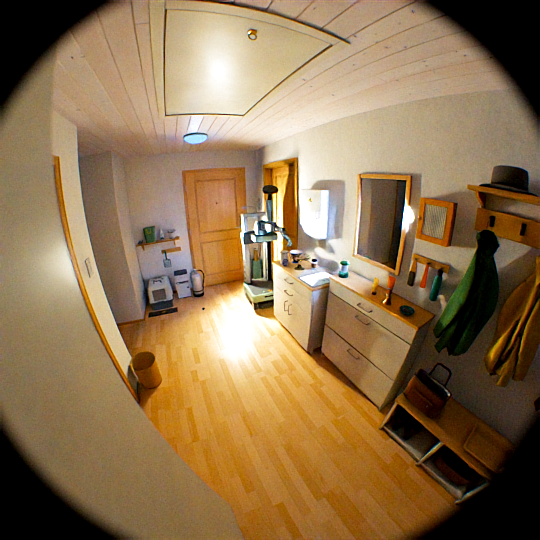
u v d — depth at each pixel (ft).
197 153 10.002
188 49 1.902
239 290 12.247
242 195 11.746
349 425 4.538
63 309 0.619
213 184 10.867
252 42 1.918
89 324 0.825
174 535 0.564
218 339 8.240
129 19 1.051
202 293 11.600
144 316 9.396
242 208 12.001
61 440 0.342
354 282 5.636
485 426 2.354
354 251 6.001
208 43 1.843
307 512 2.575
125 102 3.049
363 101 3.759
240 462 3.765
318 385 5.982
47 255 0.555
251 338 8.305
